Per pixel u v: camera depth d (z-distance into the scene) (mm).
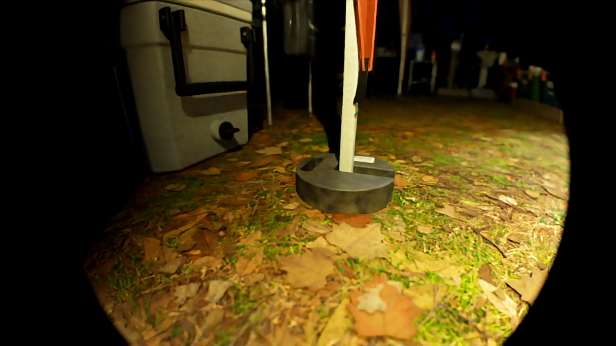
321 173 414
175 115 493
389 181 380
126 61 401
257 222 348
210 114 593
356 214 366
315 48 1039
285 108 1798
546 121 1519
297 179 416
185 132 530
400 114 1464
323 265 263
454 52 4083
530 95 2217
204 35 501
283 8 902
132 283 228
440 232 319
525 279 221
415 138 858
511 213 356
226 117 653
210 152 621
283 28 929
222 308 210
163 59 433
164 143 497
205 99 566
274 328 192
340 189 354
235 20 585
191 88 464
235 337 182
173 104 482
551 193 412
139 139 483
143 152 497
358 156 505
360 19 318
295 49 938
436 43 8109
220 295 223
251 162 610
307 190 387
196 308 207
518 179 487
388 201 391
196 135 563
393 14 6537
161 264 259
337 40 2624
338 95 3402
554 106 1703
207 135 599
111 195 421
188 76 502
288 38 937
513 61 3610
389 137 866
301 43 930
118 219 344
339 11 2114
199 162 595
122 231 313
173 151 513
